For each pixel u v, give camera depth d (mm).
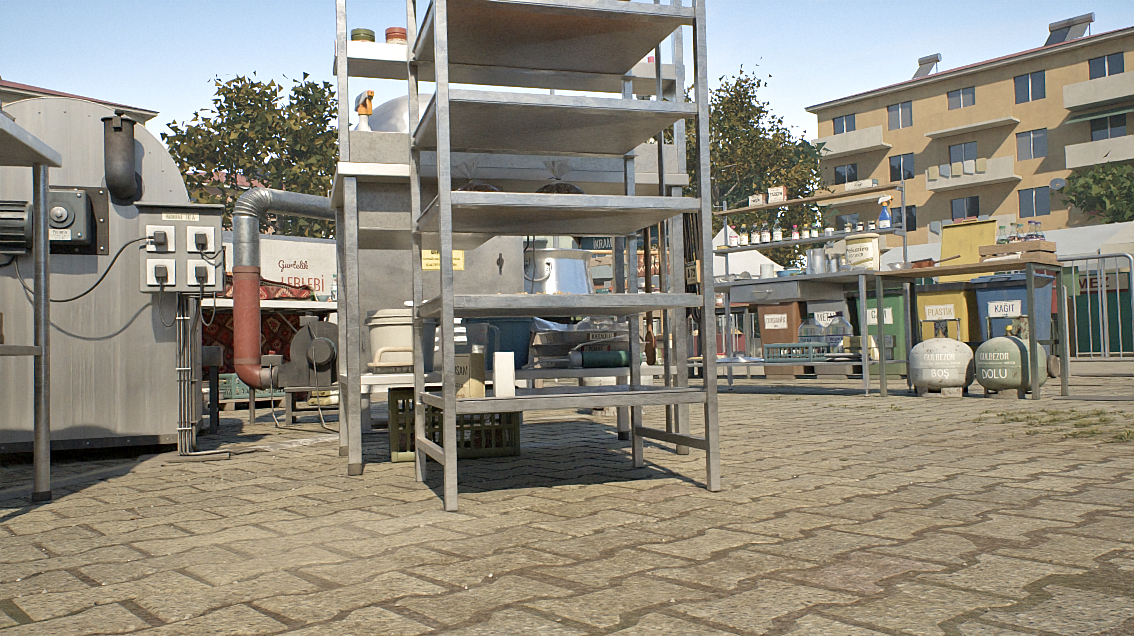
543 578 1297
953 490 1991
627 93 2534
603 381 4527
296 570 1398
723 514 1750
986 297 7914
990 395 5272
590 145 2377
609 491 2075
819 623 1048
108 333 3103
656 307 2076
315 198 4966
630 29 2156
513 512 1831
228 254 11460
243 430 4279
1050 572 1268
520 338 2938
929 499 1890
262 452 3204
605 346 2956
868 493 1979
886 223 6138
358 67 2604
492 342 2906
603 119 2117
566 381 10721
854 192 6293
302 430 4134
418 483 2292
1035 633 1009
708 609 1116
